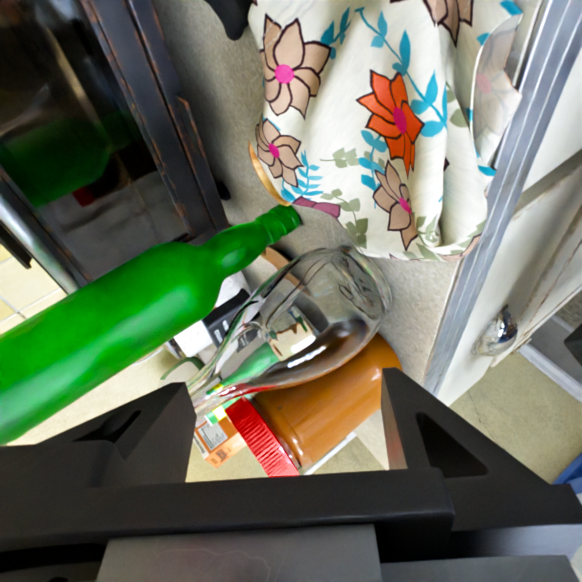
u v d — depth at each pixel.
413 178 0.196
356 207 0.288
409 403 0.112
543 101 0.183
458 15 0.160
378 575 0.061
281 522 0.066
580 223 0.469
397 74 0.182
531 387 1.398
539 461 1.272
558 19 0.150
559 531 0.087
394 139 0.219
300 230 0.421
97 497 0.070
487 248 0.258
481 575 0.065
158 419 0.102
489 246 0.258
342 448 1.348
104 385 1.100
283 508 0.067
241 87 0.353
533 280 0.504
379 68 0.189
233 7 0.284
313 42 0.215
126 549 0.066
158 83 0.387
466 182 0.188
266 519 0.066
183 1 0.350
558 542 0.090
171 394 0.116
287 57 0.220
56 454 0.077
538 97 0.178
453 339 0.350
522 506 0.089
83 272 0.460
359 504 0.066
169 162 0.437
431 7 0.156
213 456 0.953
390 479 0.069
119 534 0.067
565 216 0.412
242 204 0.526
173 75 0.387
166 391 0.118
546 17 0.145
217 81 0.384
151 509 0.068
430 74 0.167
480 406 1.380
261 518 0.066
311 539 0.065
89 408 1.121
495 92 0.163
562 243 0.494
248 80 0.336
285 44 0.217
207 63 0.380
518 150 0.198
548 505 0.088
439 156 0.182
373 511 0.065
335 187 0.278
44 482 0.073
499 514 0.088
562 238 0.490
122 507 0.069
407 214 0.254
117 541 0.067
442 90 0.171
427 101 0.172
